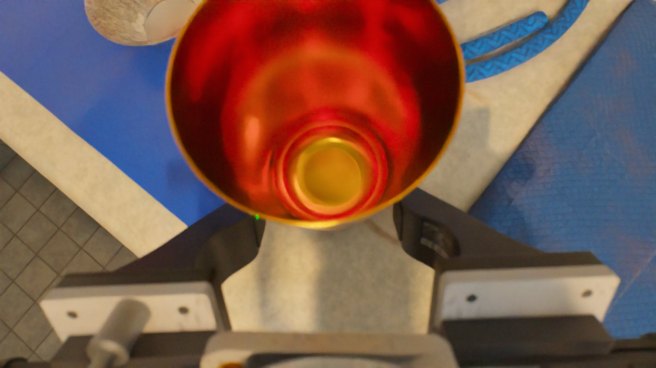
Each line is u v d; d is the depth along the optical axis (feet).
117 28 0.686
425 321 0.622
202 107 0.377
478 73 0.676
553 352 0.298
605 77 0.672
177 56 0.325
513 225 0.632
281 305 0.638
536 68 0.707
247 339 0.253
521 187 0.643
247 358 0.249
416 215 0.456
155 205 0.686
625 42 0.680
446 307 0.309
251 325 0.634
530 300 0.305
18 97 0.746
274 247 0.659
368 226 0.659
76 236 3.710
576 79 0.672
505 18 0.732
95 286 0.312
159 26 0.759
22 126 0.732
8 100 0.745
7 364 0.316
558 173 0.646
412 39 0.378
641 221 0.623
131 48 0.753
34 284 3.629
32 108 0.739
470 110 0.696
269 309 0.638
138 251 0.683
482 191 0.663
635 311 0.604
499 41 0.689
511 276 0.299
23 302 3.598
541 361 0.297
